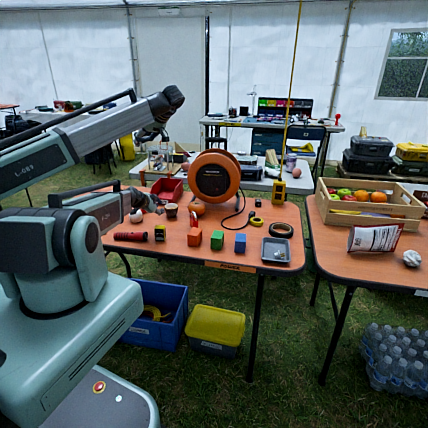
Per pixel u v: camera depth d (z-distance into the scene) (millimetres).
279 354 1536
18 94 5051
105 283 594
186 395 1340
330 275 1002
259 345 1584
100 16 4189
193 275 2098
